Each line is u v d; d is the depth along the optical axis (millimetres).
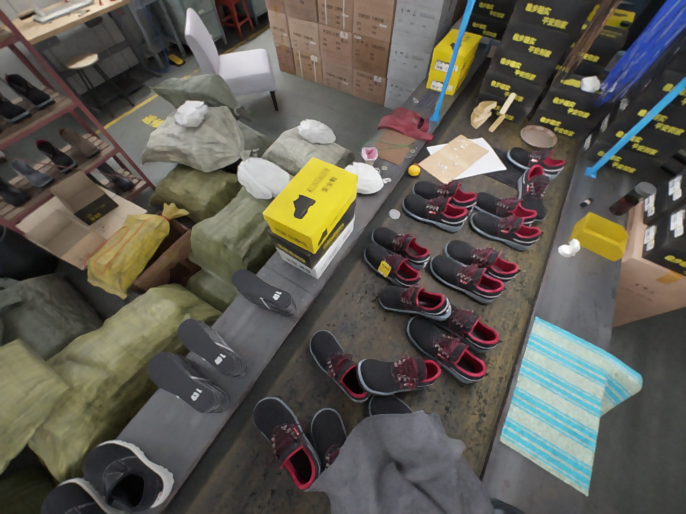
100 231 1642
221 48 3763
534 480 855
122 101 3179
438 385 993
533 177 1311
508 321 1103
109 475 788
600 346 1051
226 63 2756
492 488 847
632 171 1472
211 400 850
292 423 881
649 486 1416
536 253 1256
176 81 2110
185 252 1749
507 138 1647
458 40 1365
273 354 1042
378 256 1177
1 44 1359
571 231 1312
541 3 1273
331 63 2998
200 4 3303
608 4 1015
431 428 817
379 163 1556
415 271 1107
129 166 2643
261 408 903
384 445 874
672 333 1798
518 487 848
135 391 1194
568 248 1227
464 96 1864
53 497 795
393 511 801
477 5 2068
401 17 2316
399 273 1185
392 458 878
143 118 3013
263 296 1027
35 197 1773
